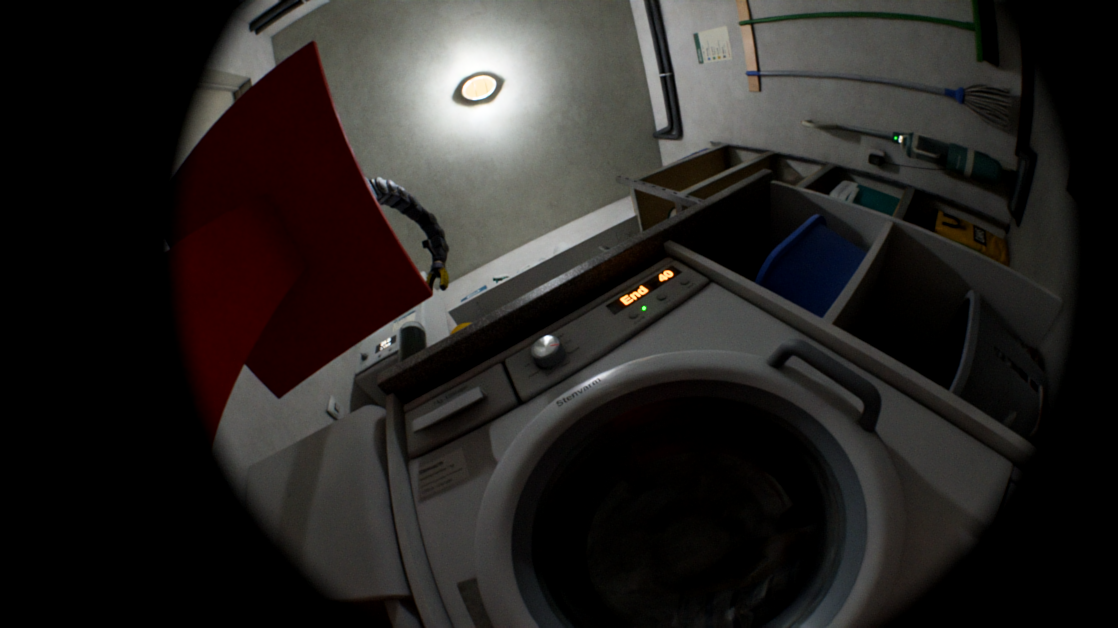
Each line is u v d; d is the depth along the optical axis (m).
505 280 1.293
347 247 0.245
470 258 1.929
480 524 0.208
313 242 0.217
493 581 0.152
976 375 0.220
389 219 1.523
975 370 0.226
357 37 0.985
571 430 0.307
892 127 0.925
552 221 2.188
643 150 2.396
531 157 1.925
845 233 0.642
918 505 0.135
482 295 1.248
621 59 1.983
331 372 0.806
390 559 0.168
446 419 0.368
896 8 0.607
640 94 2.184
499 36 1.481
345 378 0.887
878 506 0.141
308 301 0.226
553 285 0.532
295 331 0.219
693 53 1.671
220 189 0.115
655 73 2.051
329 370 0.799
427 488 0.273
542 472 0.269
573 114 1.968
